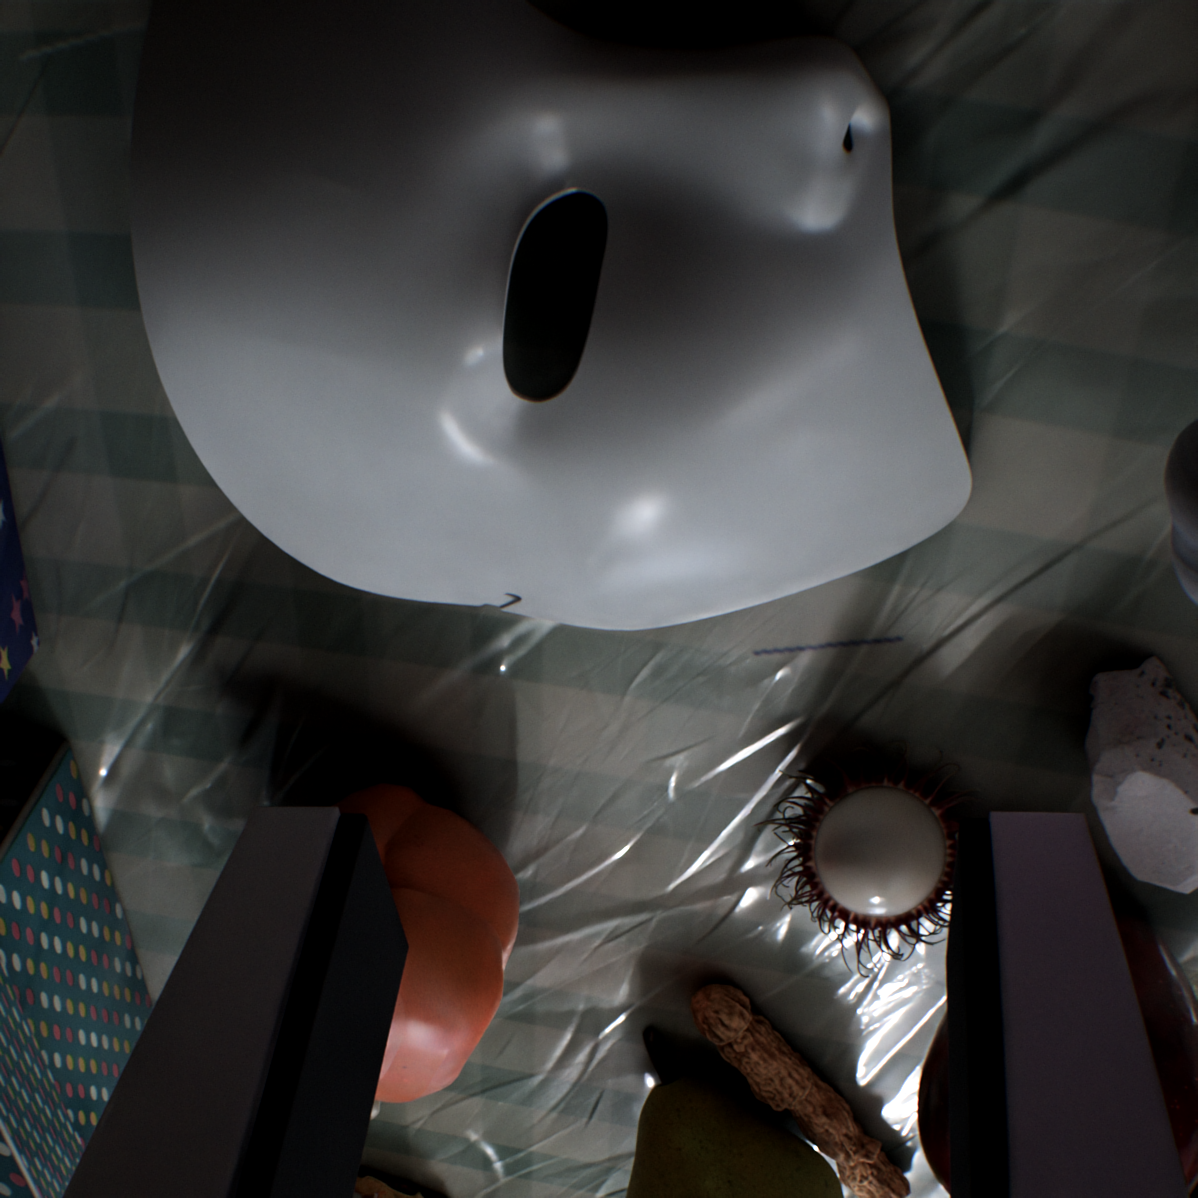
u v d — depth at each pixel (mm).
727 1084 490
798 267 258
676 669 371
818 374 269
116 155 298
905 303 263
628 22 257
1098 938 92
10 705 434
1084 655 339
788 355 266
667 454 278
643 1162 476
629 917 442
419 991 381
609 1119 520
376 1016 112
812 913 389
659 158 255
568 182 262
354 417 281
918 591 338
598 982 467
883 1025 452
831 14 248
